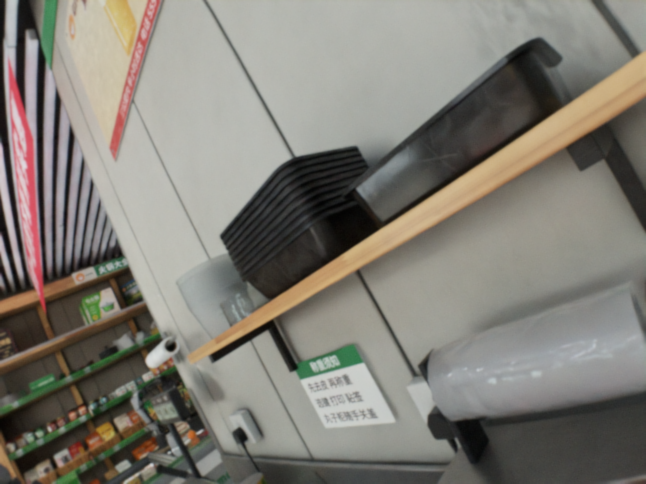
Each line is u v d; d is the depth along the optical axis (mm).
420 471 551
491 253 408
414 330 514
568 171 331
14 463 2970
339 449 730
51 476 2888
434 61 390
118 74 950
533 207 363
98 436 3323
